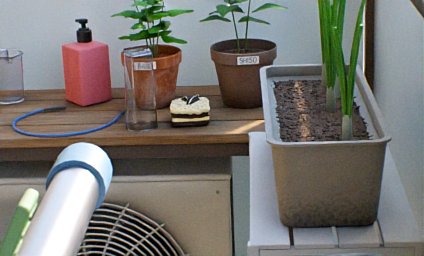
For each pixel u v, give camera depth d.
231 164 2.180
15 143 2.049
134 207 2.144
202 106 2.067
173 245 2.168
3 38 2.392
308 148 1.426
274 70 1.820
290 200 1.459
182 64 2.396
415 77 1.699
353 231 1.462
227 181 2.119
